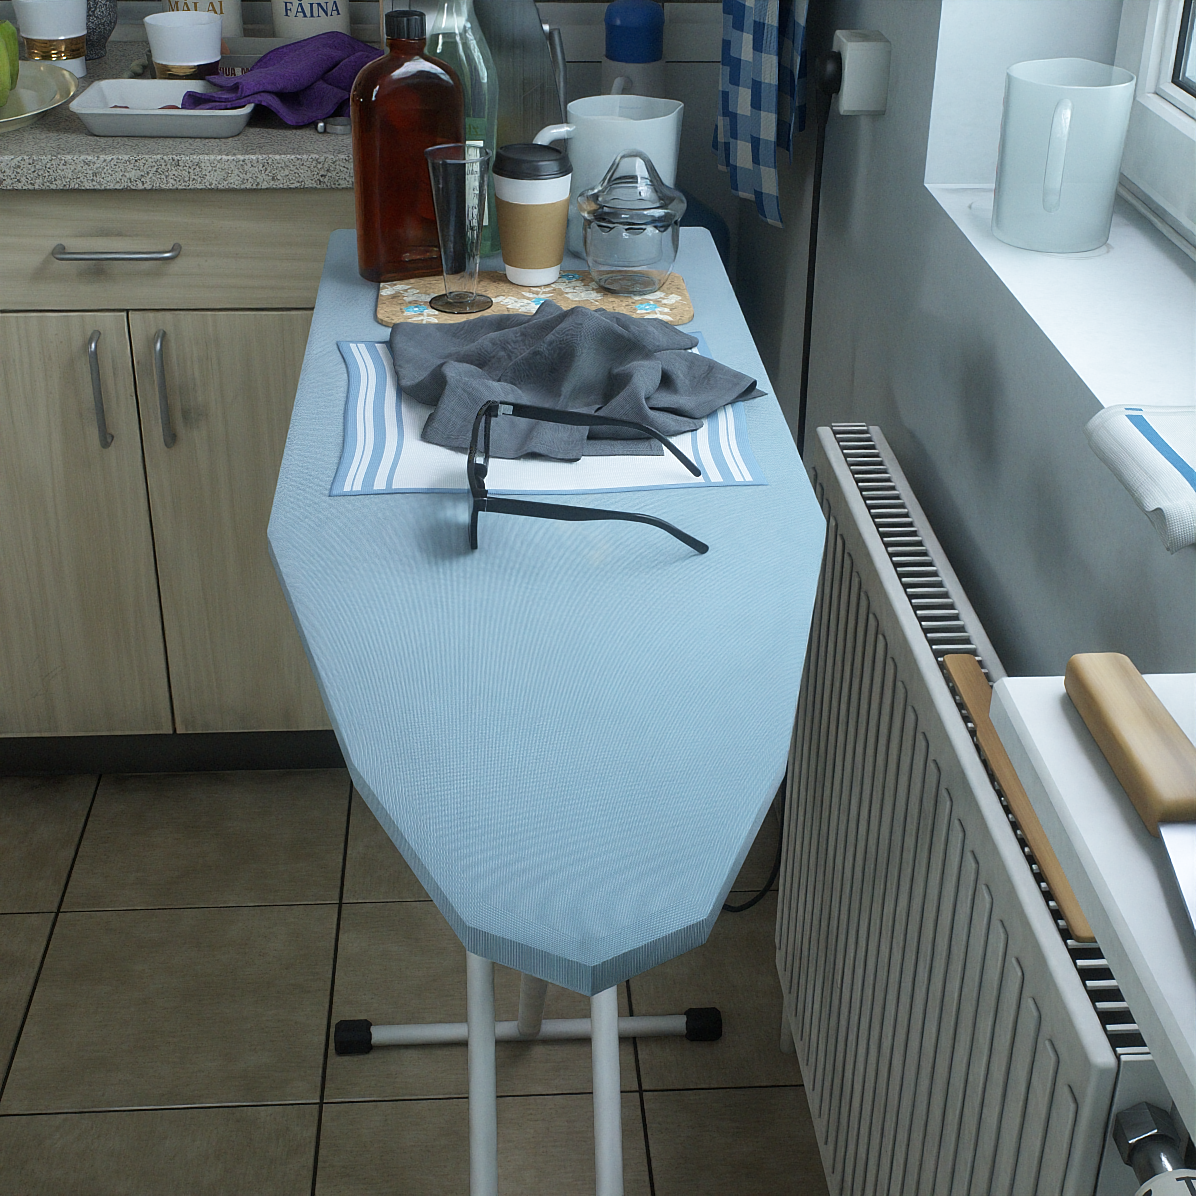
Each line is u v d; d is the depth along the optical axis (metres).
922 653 1.245
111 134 2.003
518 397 1.264
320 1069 1.944
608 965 0.773
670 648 0.993
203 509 2.186
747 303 2.569
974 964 1.095
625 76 2.303
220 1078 1.930
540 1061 1.960
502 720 0.926
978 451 1.398
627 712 0.935
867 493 1.470
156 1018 2.011
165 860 2.265
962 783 1.127
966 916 1.112
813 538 1.118
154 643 2.268
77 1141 1.849
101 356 2.087
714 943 2.138
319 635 1.004
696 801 0.865
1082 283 1.323
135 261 2.037
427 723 0.923
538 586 1.055
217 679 2.298
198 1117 1.880
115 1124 1.870
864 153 1.784
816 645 1.596
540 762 0.893
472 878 0.810
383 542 1.102
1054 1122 0.957
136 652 2.272
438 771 0.884
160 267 2.042
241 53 2.300
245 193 2.009
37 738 2.396
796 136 2.156
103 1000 2.036
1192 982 0.537
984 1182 1.082
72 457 2.143
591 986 0.773
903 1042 1.289
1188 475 1.011
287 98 2.133
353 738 0.916
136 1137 1.854
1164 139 1.377
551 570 1.072
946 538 1.498
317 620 1.016
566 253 1.606
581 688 0.955
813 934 1.633
